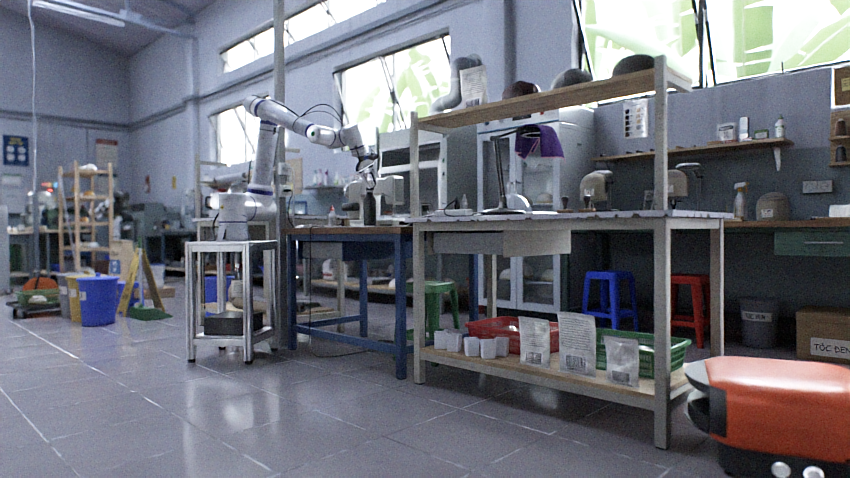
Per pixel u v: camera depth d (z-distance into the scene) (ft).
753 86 12.269
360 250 10.556
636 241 14.173
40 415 7.329
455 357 8.125
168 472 5.554
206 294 15.139
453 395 8.085
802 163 11.649
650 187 13.902
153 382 8.913
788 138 11.819
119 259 19.673
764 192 12.147
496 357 7.951
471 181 16.788
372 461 5.781
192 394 8.235
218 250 10.123
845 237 9.348
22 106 36.102
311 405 7.669
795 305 11.772
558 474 5.442
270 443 6.297
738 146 11.900
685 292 13.345
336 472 5.523
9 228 27.149
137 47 38.518
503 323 9.413
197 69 32.320
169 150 35.568
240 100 28.855
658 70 5.942
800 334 10.184
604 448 6.081
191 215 32.350
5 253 21.992
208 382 8.889
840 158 10.973
